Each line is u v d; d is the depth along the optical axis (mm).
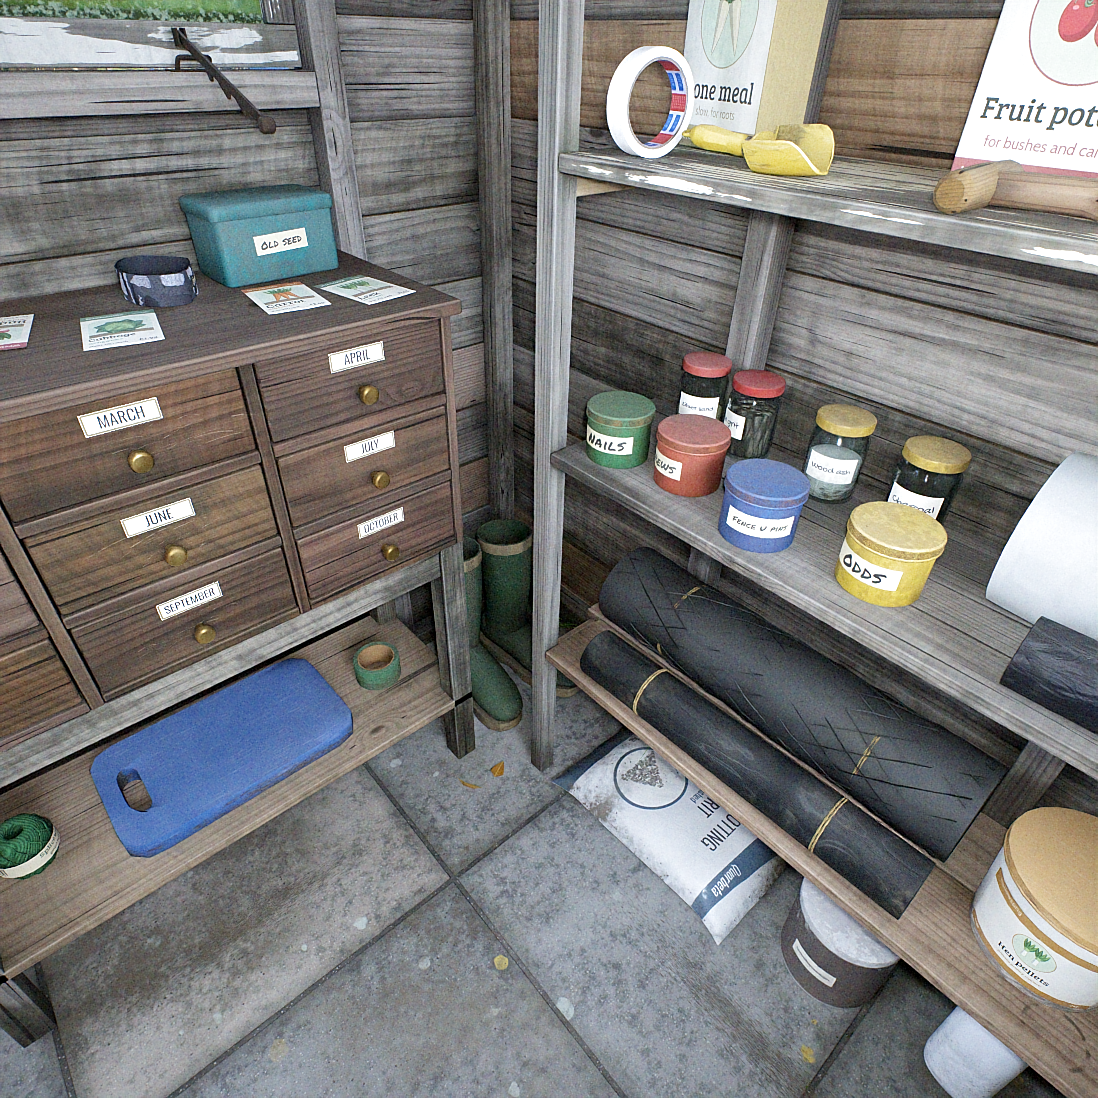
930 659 674
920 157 791
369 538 1022
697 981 1128
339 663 1433
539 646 1242
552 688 1314
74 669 816
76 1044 1044
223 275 934
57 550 744
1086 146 562
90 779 1201
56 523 731
